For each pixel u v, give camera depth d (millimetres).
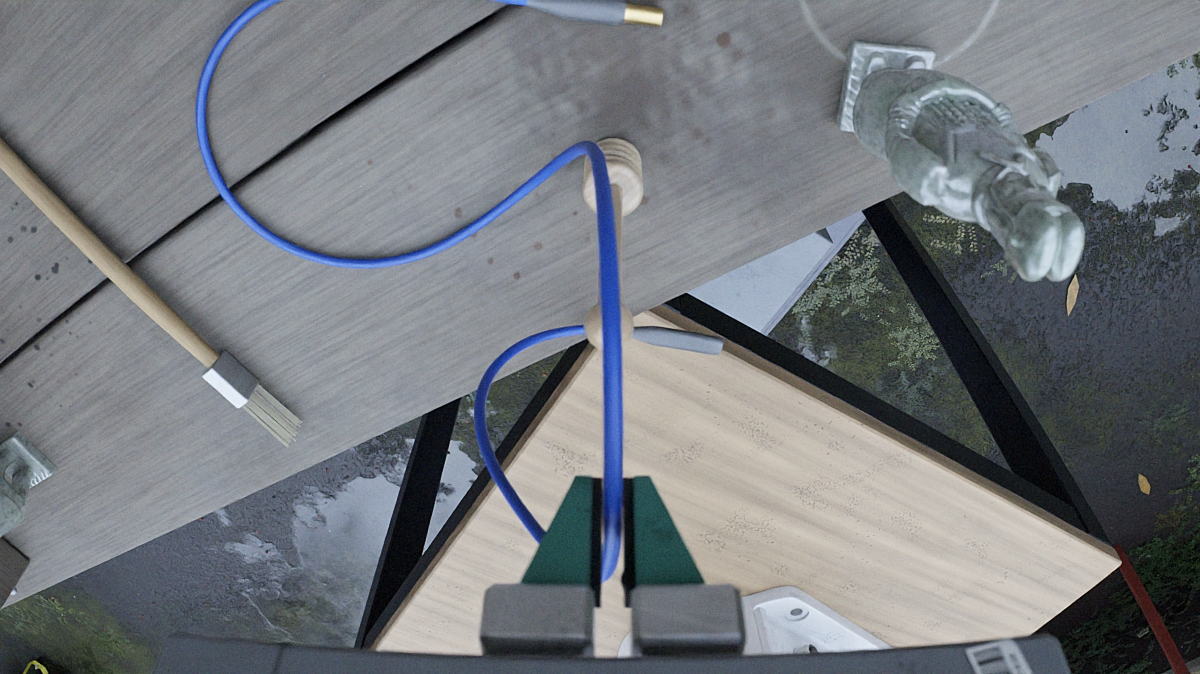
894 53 252
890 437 444
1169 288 1297
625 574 137
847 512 474
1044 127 1141
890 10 250
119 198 289
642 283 309
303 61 261
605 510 147
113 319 321
